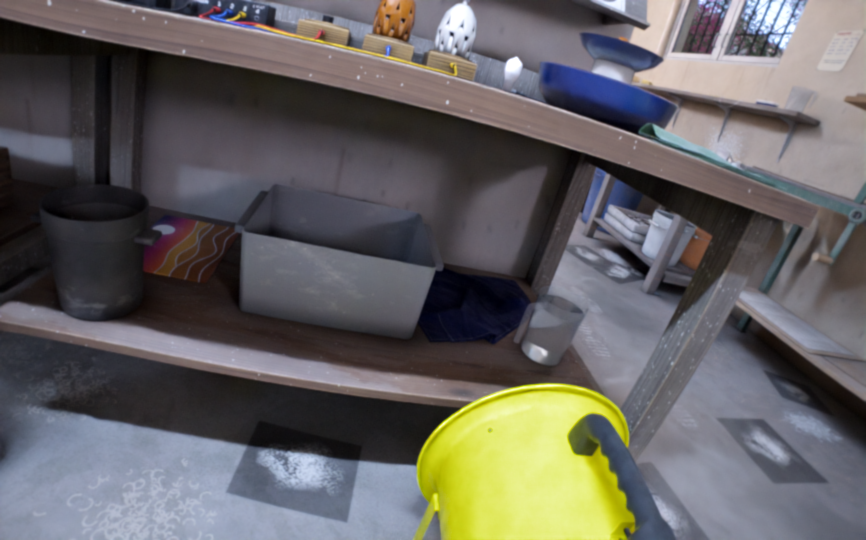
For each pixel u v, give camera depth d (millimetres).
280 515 757
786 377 1859
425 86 426
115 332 658
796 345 1557
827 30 2107
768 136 2401
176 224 1051
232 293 862
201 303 802
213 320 768
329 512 794
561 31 1083
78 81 904
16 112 987
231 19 731
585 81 723
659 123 747
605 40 741
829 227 1962
